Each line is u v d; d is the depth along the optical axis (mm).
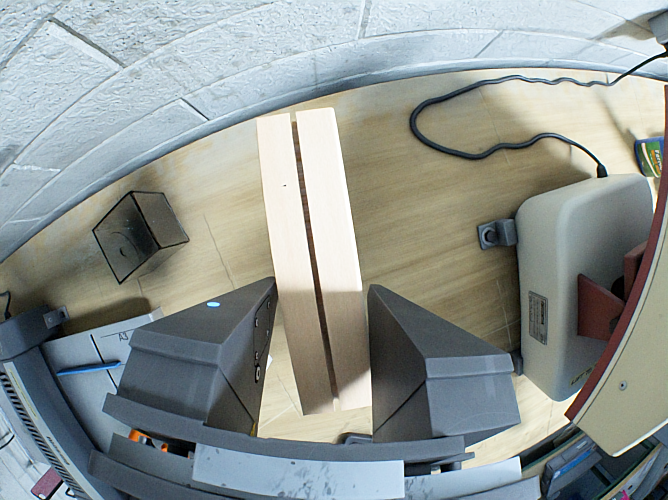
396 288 367
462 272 366
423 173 349
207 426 51
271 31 231
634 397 106
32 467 386
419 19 260
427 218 356
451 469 69
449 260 364
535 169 350
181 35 185
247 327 88
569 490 1626
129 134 320
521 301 350
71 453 271
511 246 364
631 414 101
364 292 366
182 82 264
